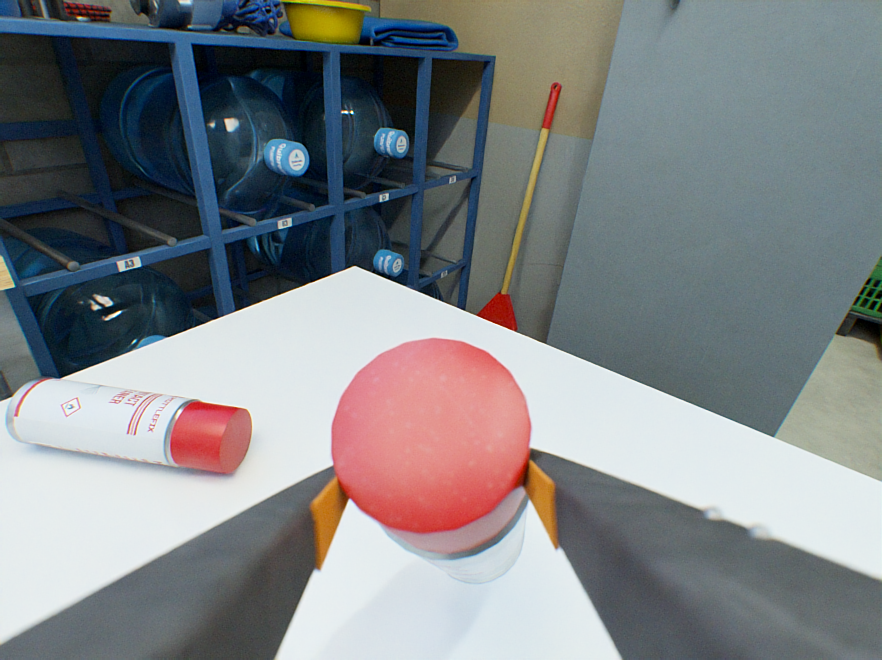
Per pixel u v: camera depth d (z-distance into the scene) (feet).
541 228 5.013
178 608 0.203
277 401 1.803
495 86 4.719
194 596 0.213
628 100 3.506
